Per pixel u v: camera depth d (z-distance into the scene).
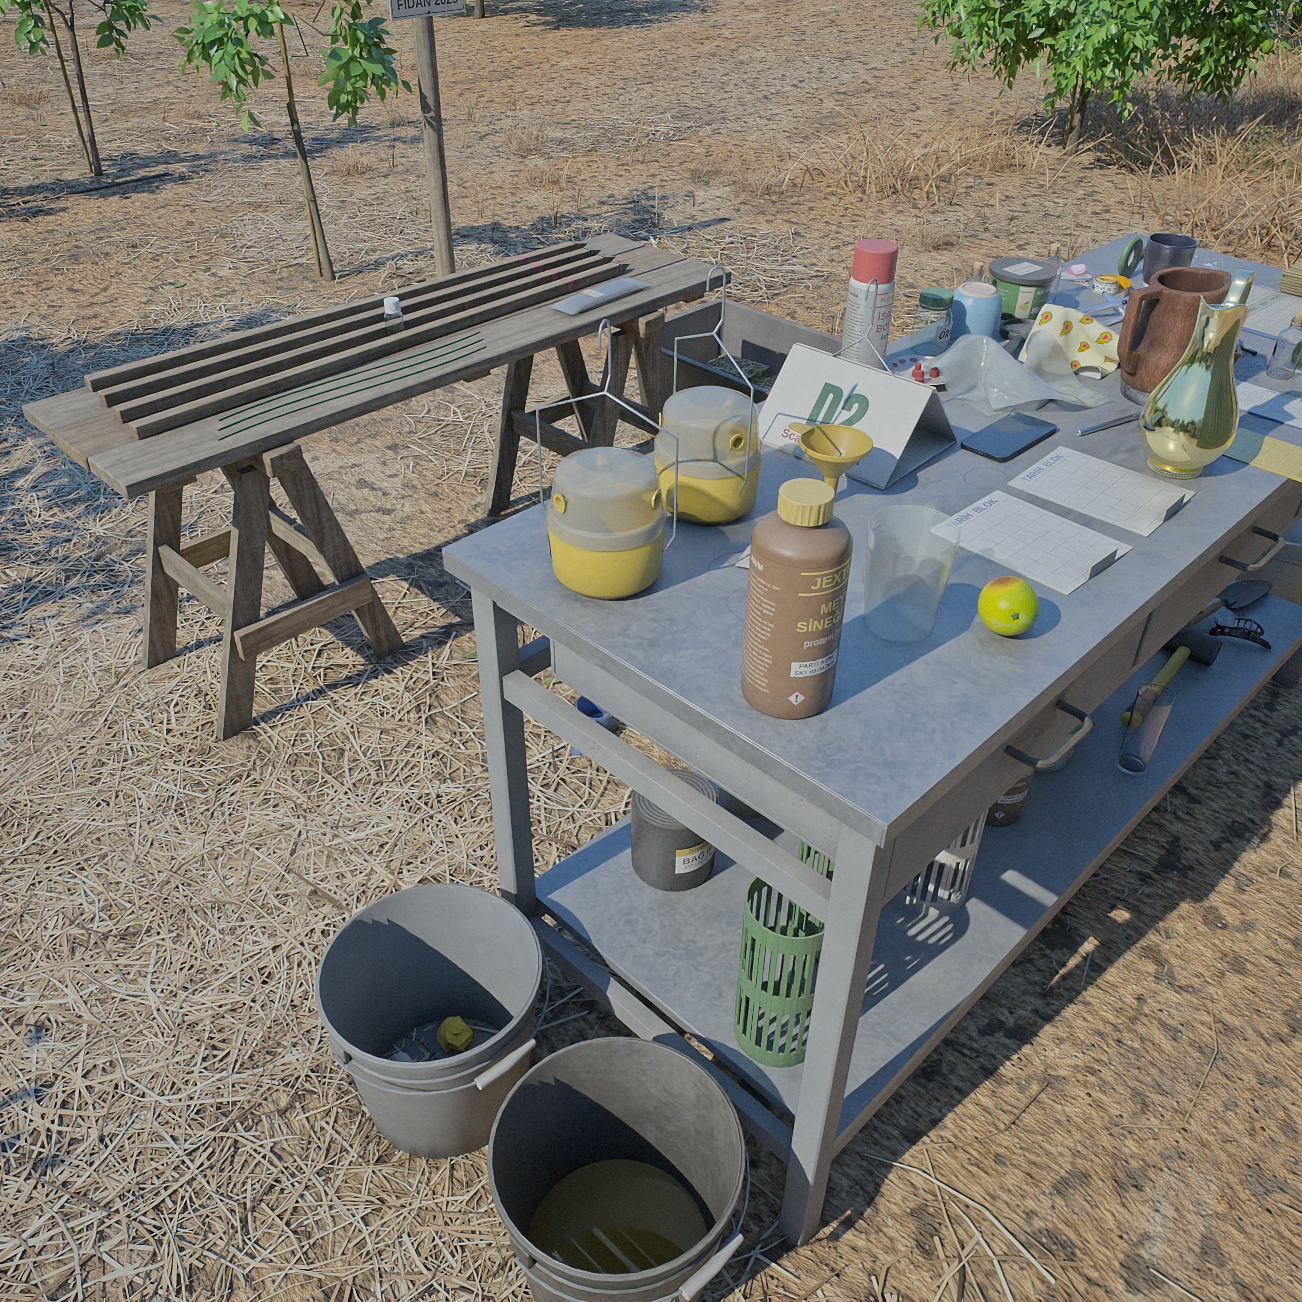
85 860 2.052
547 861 2.072
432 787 2.221
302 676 2.479
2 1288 1.471
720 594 1.302
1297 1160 1.636
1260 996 1.858
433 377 2.256
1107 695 1.465
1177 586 1.372
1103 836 1.865
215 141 6.115
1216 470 1.554
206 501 3.082
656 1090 1.500
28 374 3.707
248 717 2.336
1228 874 2.067
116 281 4.409
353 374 2.252
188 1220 1.549
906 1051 1.544
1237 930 1.966
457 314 2.445
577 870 1.793
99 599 2.702
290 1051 1.751
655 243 4.817
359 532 2.964
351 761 2.269
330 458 3.286
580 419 3.132
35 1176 1.588
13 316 4.112
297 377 2.202
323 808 2.163
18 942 1.907
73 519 2.991
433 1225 1.541
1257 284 2.142
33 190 5.308
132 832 2.109
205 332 4.007
